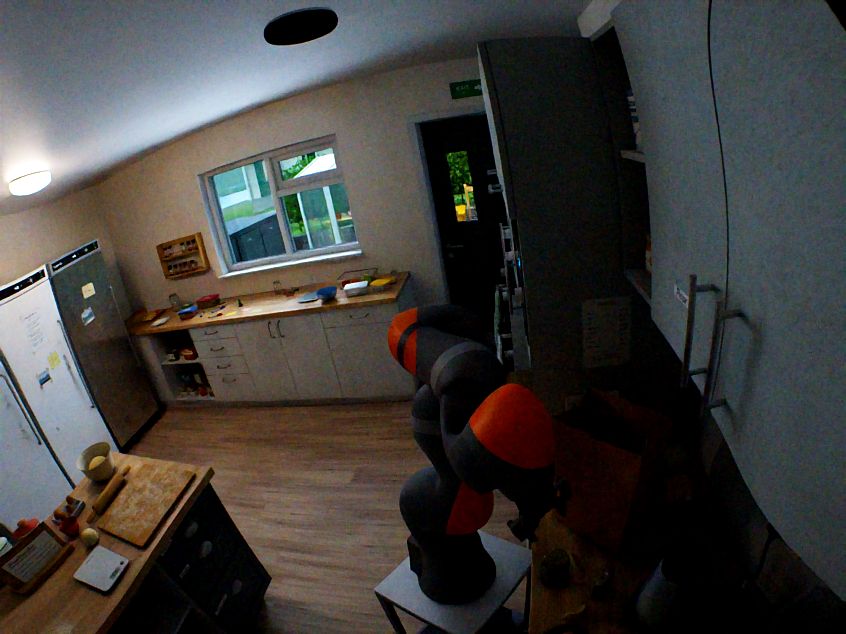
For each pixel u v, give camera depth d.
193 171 3.540
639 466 0.775
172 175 3.589
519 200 1.019
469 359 0.760
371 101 3.061
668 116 0.493
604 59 0.802
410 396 3.457
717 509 0.865
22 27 0.686
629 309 1.070
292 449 3.140
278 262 3.859
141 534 1.204
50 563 1.032
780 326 0.290
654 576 0.639
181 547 1.332
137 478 1.531
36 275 2.415
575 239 1.029
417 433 0.990
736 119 0.303
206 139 3.393
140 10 0.757
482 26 1.870
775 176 0.264
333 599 1.854
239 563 1.658
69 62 0.860
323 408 3.607
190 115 2.519
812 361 0.243
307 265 3.727
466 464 0.602
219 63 1.581
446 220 3.532
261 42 1.484
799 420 0.259
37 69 0.838
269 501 2.632
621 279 1.045
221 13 0.997
